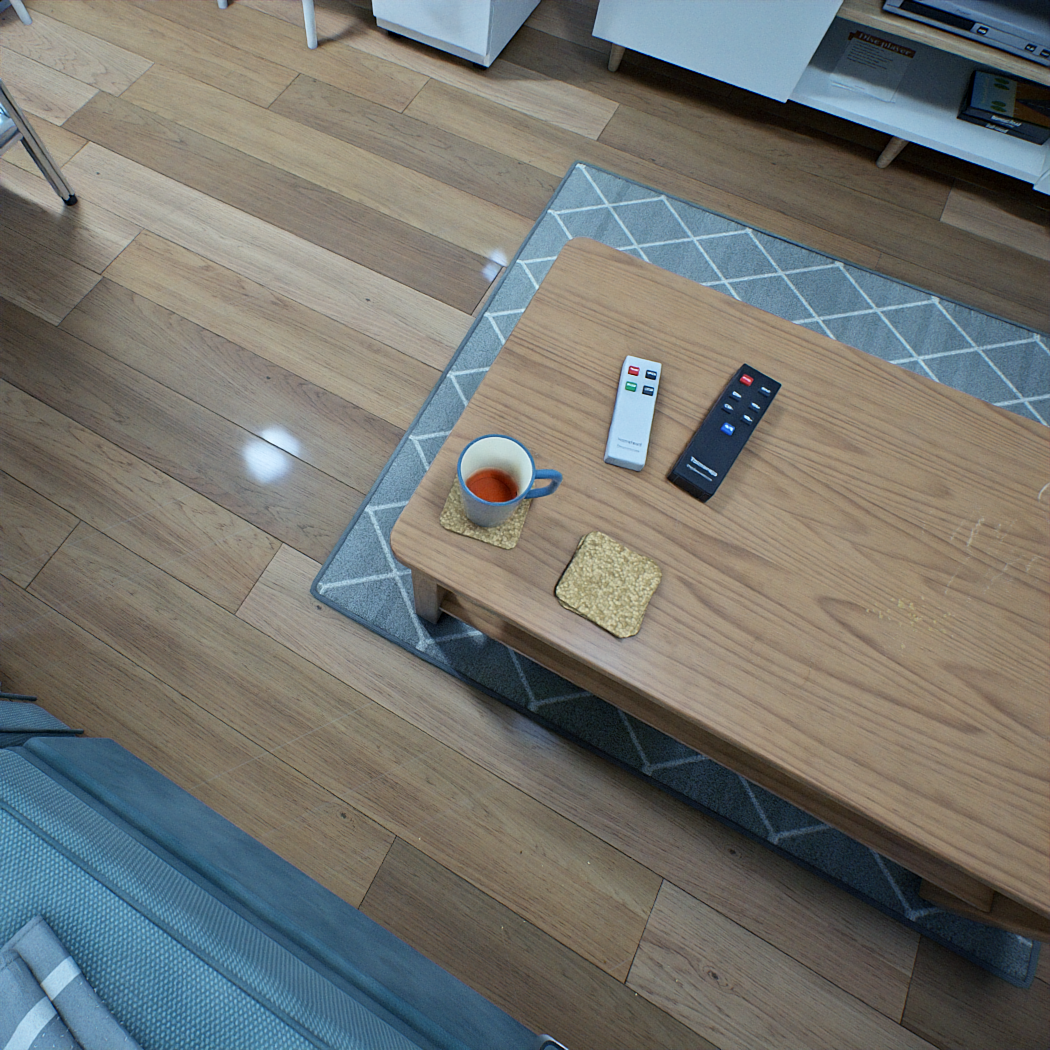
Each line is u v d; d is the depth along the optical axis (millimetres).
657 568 690
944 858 600
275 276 1402
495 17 1512
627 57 1667
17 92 1630
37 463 1235
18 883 591
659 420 769
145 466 1231
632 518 722
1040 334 1328
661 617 680
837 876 963
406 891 963
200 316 1363
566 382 789
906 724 638
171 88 1633
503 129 1570
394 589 1133
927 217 1455
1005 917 809
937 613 680
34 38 1709
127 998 556
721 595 688
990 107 1360
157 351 1331
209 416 1271
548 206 1466
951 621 676
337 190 1496
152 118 1592
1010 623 675
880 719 640
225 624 1116
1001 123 1375
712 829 991
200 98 1618
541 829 993
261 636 1108
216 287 1392
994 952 925
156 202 1487
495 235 1441
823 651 665
